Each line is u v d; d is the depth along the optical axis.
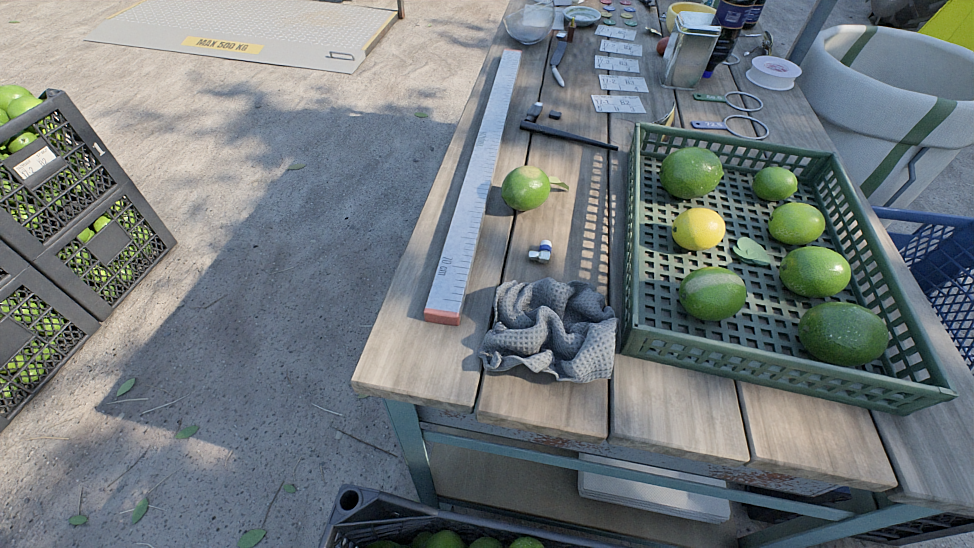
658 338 0.436
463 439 0.582
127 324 1.360
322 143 2.031
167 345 1.317
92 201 1.265
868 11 3.517
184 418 1.176
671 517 0.856
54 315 1.236
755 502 0.566
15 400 1.154
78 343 1.288
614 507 0.863
